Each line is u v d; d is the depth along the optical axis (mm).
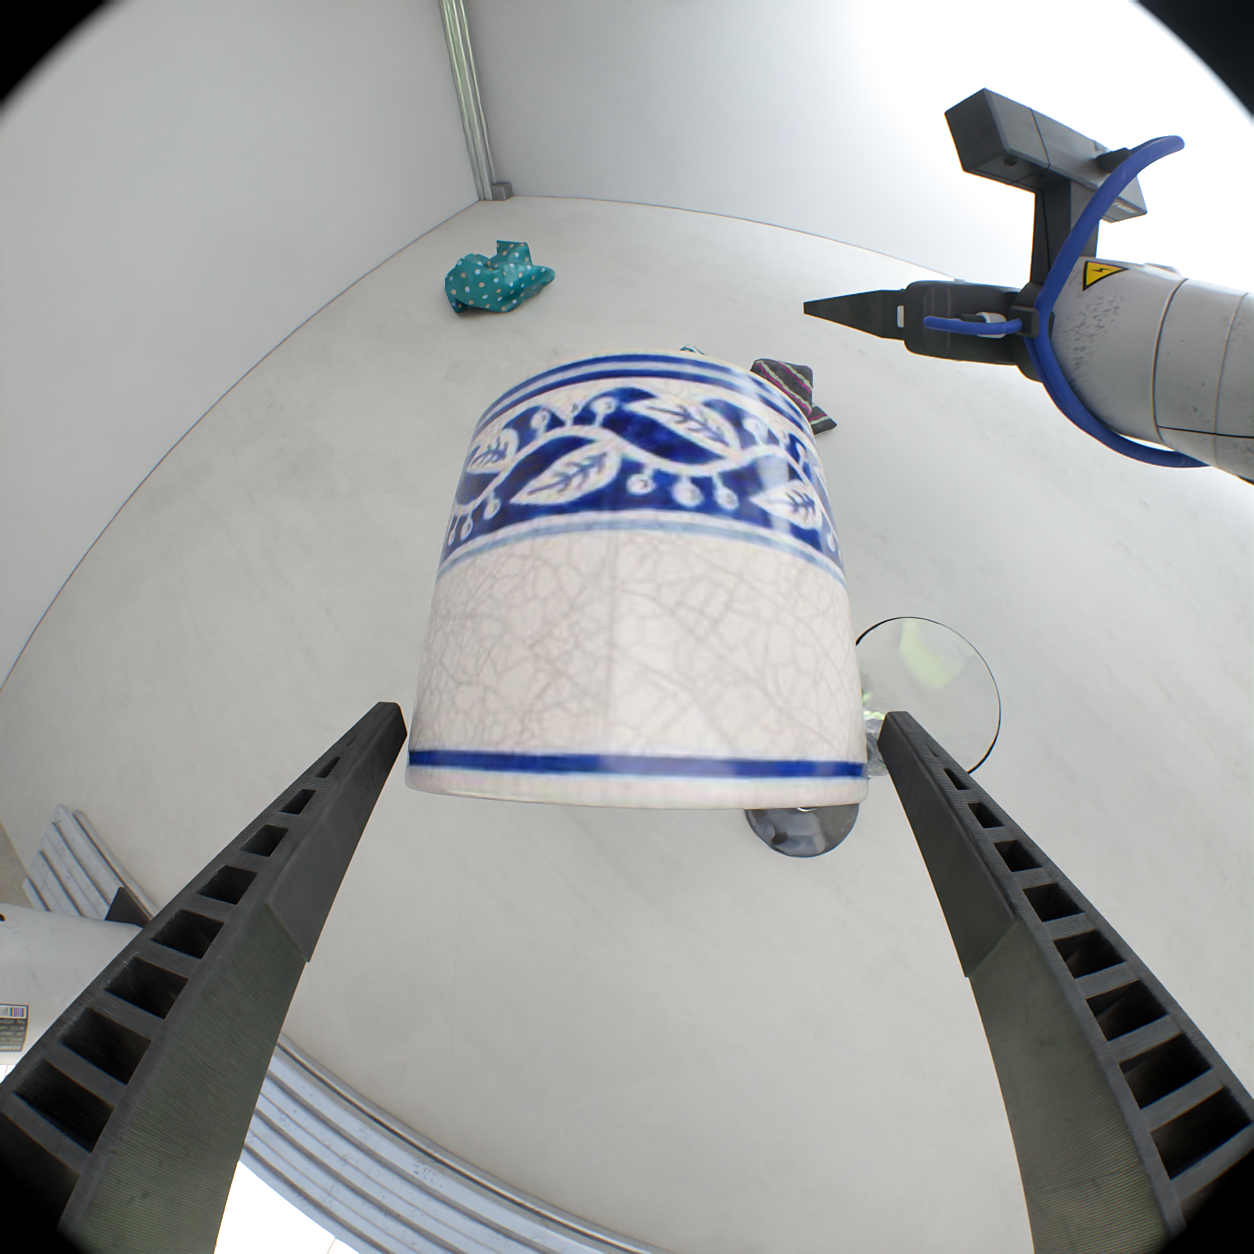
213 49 281
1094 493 421
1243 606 352
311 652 382
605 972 278
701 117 573
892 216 587
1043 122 117
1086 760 308
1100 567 381
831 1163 213
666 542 82
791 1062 246
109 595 429
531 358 530
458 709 84
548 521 87
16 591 385
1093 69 265
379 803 328
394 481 458
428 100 581
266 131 413
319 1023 262
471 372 526
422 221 721
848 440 453
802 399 452
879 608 374
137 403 459
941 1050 237
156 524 468
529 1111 240
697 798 71
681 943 283
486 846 314
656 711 74
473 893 301
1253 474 105
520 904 297
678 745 73
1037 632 357
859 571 389
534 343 544
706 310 561
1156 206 354
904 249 621
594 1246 180
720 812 317
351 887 303
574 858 309
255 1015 52
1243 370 90
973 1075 226
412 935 290
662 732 73
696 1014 264
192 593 419
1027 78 327
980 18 292
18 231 231
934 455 444
